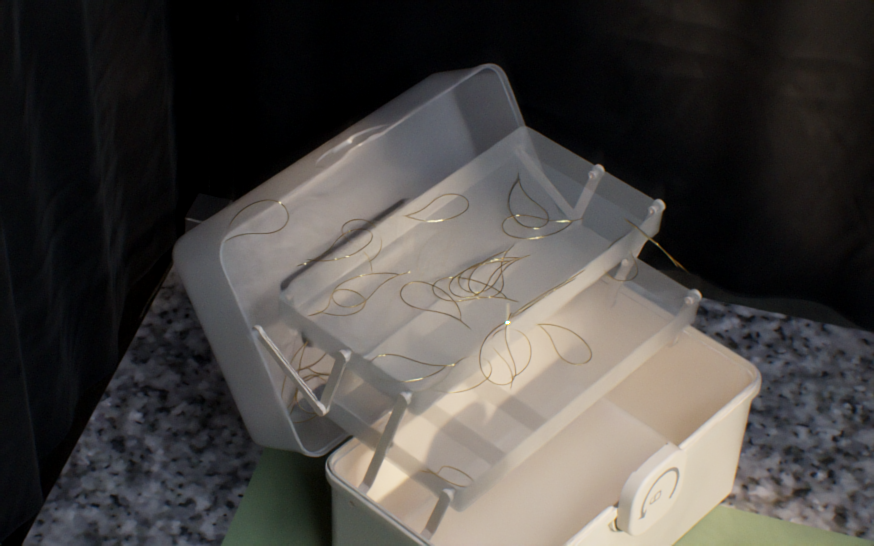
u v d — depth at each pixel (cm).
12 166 161.4
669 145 190.7
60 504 178.9
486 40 188.9
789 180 188.3
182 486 180.4
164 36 193.1
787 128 184.5
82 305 182.6
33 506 177.4
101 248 181.1
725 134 188.2
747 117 185.4
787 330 194.4
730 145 188.5
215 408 187.2
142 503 178.9
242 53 195.3
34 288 170.8
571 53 186.3
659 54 184.2
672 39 183.0
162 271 287.3
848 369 190.6
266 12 193.1
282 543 175.5
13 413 169.2
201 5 189.1
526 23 186.5
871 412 186.7
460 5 187.5
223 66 192.8
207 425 185.7
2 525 174.9
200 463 182.3
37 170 166.7
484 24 187.8
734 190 190.9
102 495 179.6
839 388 188.9
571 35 185.1
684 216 196.0
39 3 160.1
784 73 180.8
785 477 181.0
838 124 183.8
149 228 197.6
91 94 171.5
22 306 170.6
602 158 192.8
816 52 179.1
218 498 179.3
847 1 175.5
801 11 176.5
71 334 182.8
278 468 181.8
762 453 183.0
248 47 196.4
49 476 253.5
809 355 192.0
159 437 184.6
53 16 162.2
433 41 190.7
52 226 173.0
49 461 252.4
